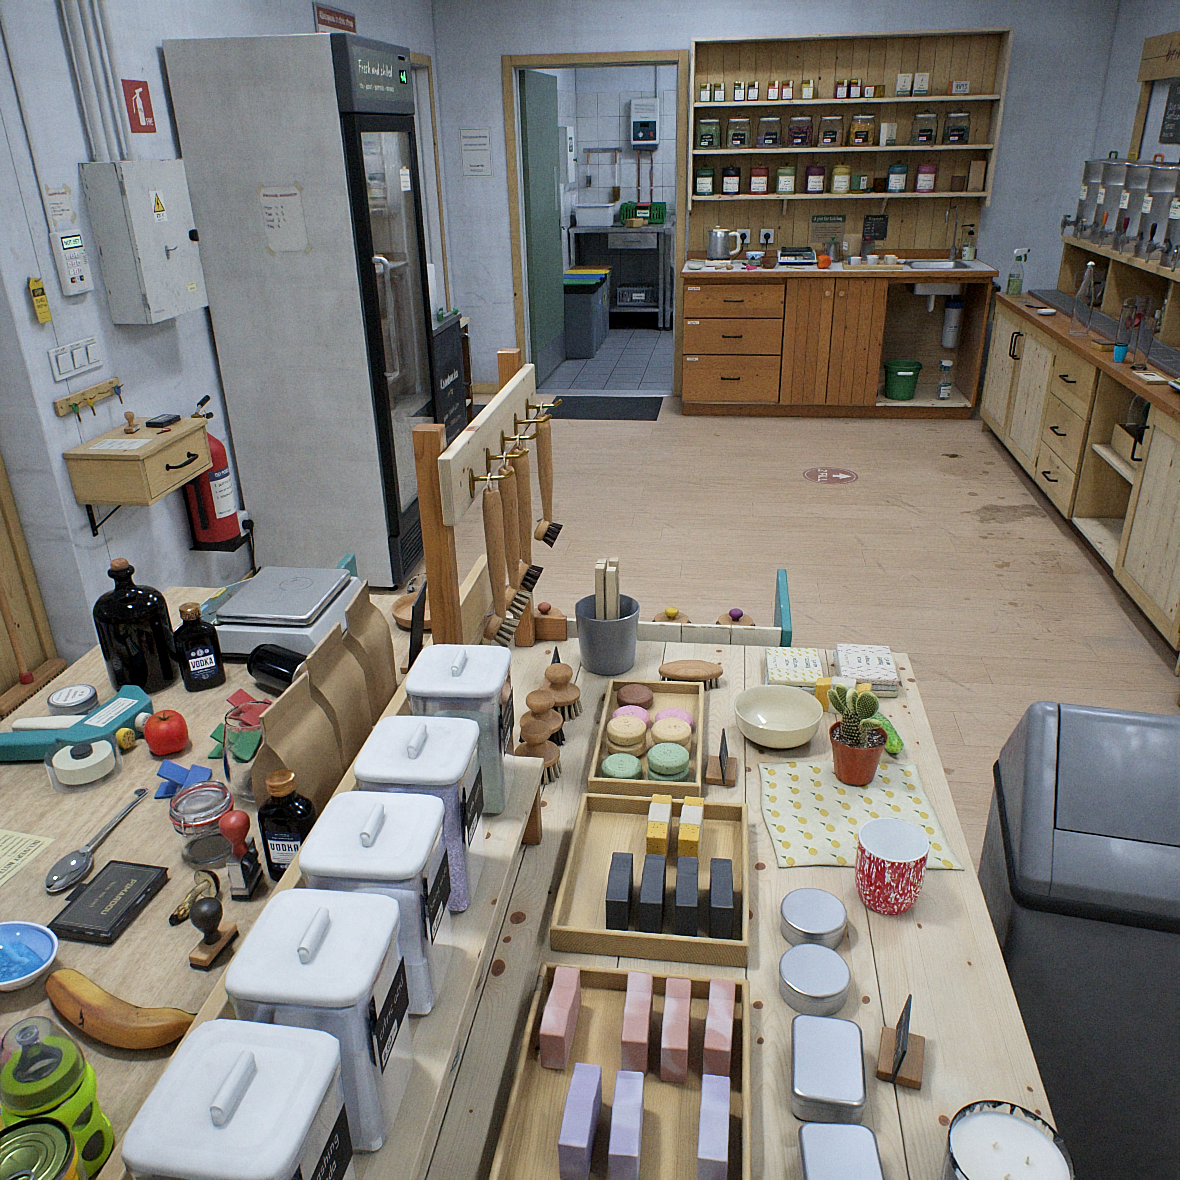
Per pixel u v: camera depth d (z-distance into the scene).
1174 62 4.686
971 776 2.800
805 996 1.083
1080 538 4.356
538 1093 1.005
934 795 1.451
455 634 1.348
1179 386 3.435
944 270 5.781
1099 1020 1.541
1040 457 4.733
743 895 1.220
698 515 4.742
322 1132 0.751
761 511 4.774
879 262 6.023
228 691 1.568
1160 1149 1.612
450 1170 0.940
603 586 1.745
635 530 4.581
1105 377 4.058
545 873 1.315
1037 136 5.933
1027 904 1.484
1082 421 4.187
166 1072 0.682
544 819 1.419
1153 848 1.447
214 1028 0.713
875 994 1.121
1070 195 6.041
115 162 2.878
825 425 6.130
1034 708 1.546
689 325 6.111
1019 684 3.254
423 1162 0.948
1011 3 5.673
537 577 1.564
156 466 2.941
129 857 1.209
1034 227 6.141
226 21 3.688
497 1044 1.069
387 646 1.490
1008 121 5.921
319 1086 0.671
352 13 4.833
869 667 1.720
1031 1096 0.999
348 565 2.252
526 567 1.560
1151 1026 1.519
